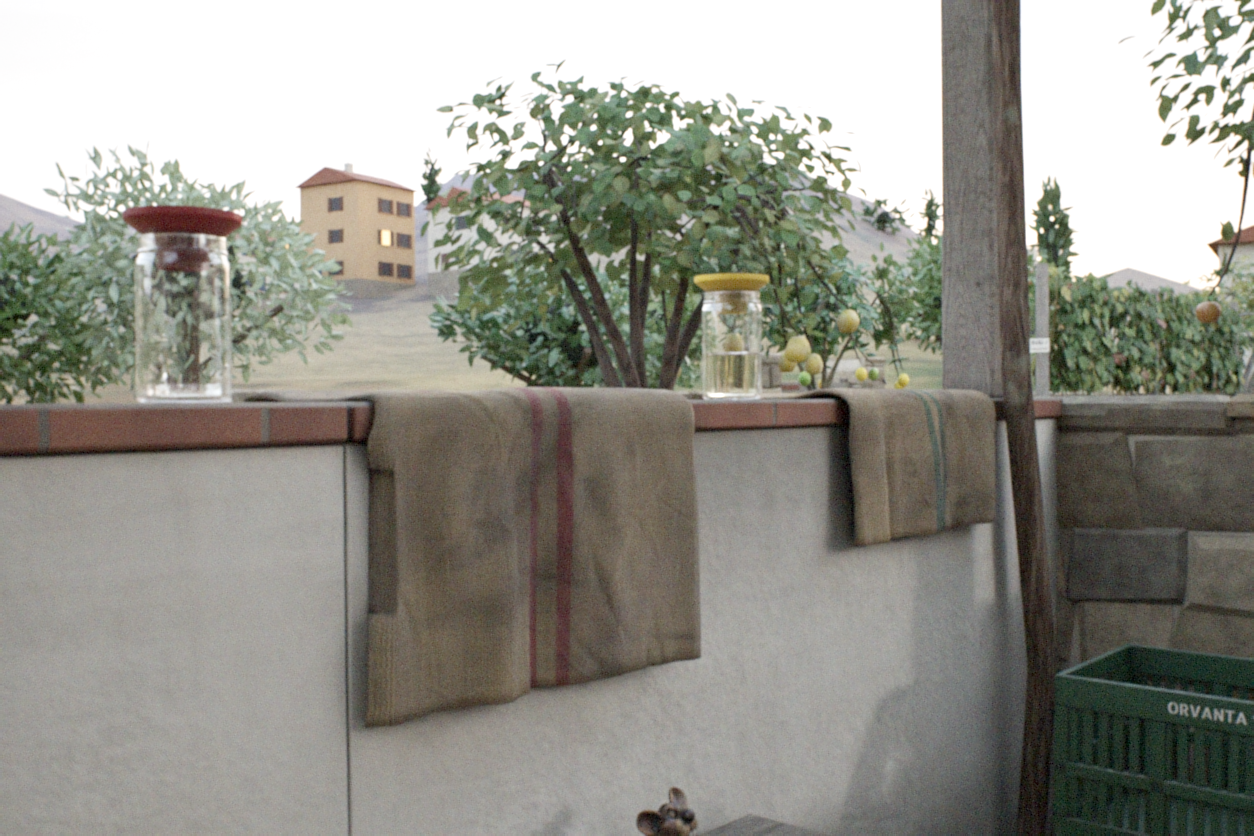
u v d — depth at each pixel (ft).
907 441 6.317
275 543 3.721
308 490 3.807
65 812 3.244
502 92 14.452
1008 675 7.531
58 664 3.231
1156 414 7.621
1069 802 6.412
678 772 5.157
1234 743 5.855
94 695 3.304
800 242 14.216
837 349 21.918
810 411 5.813
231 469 3.610
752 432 5.535
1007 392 7.245
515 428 4.348
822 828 5.984
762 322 22.615
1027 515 7.240
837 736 6.079
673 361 16.170
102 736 3.320
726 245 15.606
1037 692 7.285
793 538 5.782
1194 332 32.860
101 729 3.318
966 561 7.100
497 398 4.302
